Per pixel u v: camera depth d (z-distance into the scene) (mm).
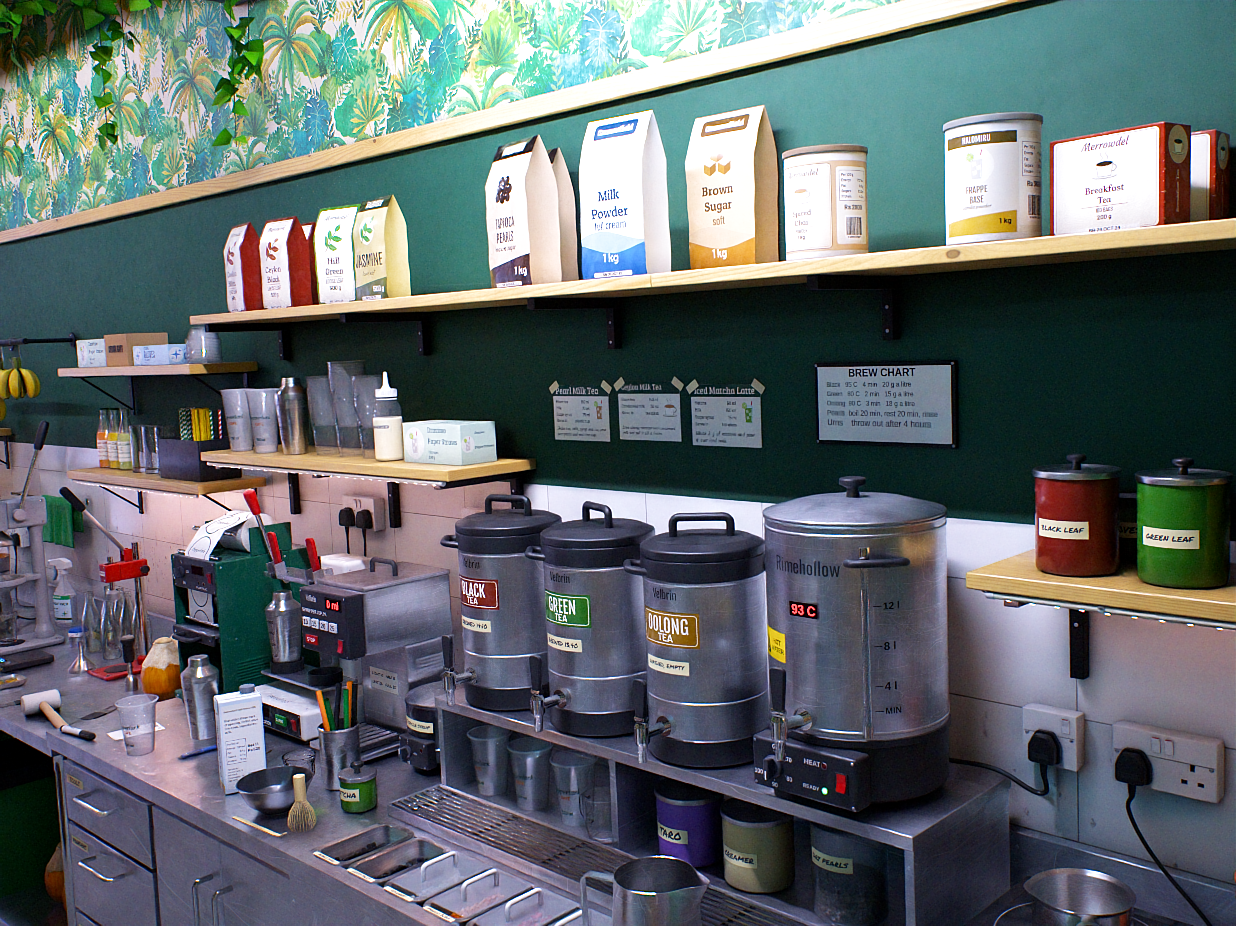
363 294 2700
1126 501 1683
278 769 2474
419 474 2559
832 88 2047
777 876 1952
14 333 4778
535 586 2316
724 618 1950
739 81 2182
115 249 4066
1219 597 1472
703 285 2036
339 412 3211
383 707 2781
